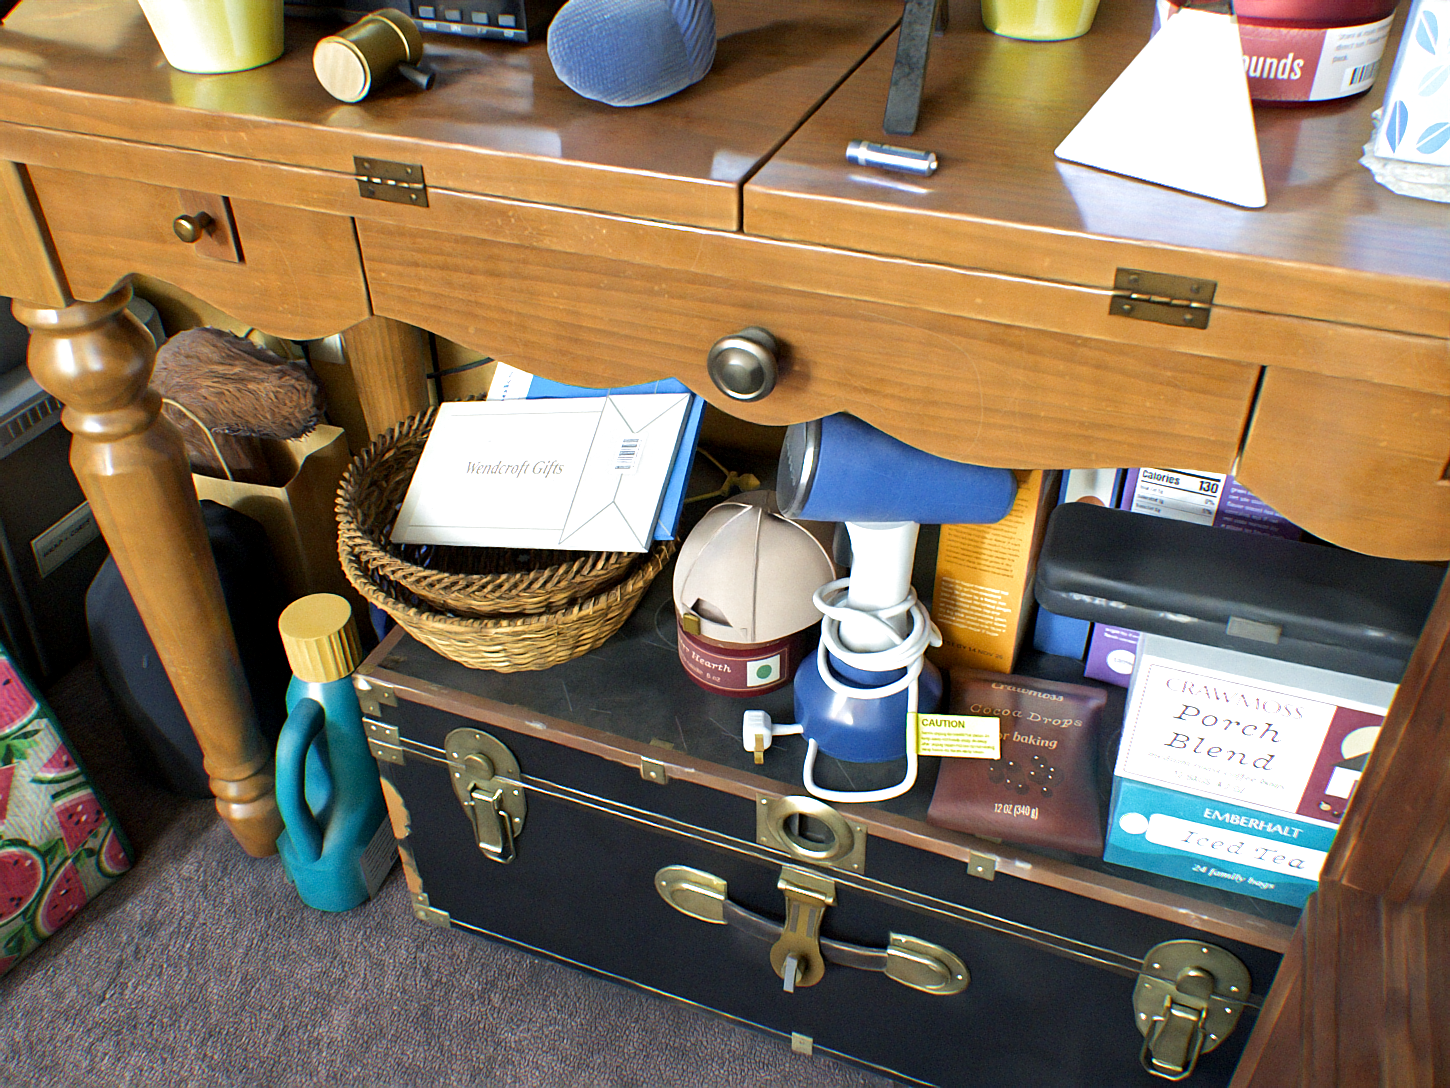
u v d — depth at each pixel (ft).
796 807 2.928
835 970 3.277
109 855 3.953
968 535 3.004
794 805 2.930
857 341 2.137
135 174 2.409
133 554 3.278
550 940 3.714
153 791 4.337
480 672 3.289
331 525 4.566
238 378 4.215
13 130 2.459
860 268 1.969
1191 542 2.527
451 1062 3.539
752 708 3.175
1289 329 1.781
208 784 4.181
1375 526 1.989
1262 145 2.068
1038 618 3.268
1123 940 2.810
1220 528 2.563
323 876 3.804
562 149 2.086
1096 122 1.981
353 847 3.815
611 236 2.101
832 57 2.460
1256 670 2.405
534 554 3.438
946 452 2.200
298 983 3.742
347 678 3.685
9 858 3.642
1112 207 1.876
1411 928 1.665
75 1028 3.633
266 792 3.938
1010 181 1.959
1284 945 2.633
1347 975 1.707
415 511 3.269
